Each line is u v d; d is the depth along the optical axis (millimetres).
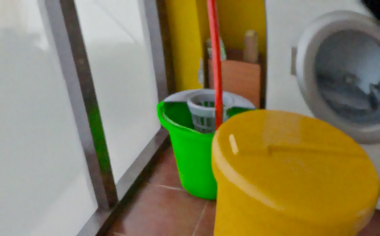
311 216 368
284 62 684
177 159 966
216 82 756
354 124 656
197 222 930
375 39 426
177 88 1223
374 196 355
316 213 364
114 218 986
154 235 923
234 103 843
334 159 433
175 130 809
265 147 468
